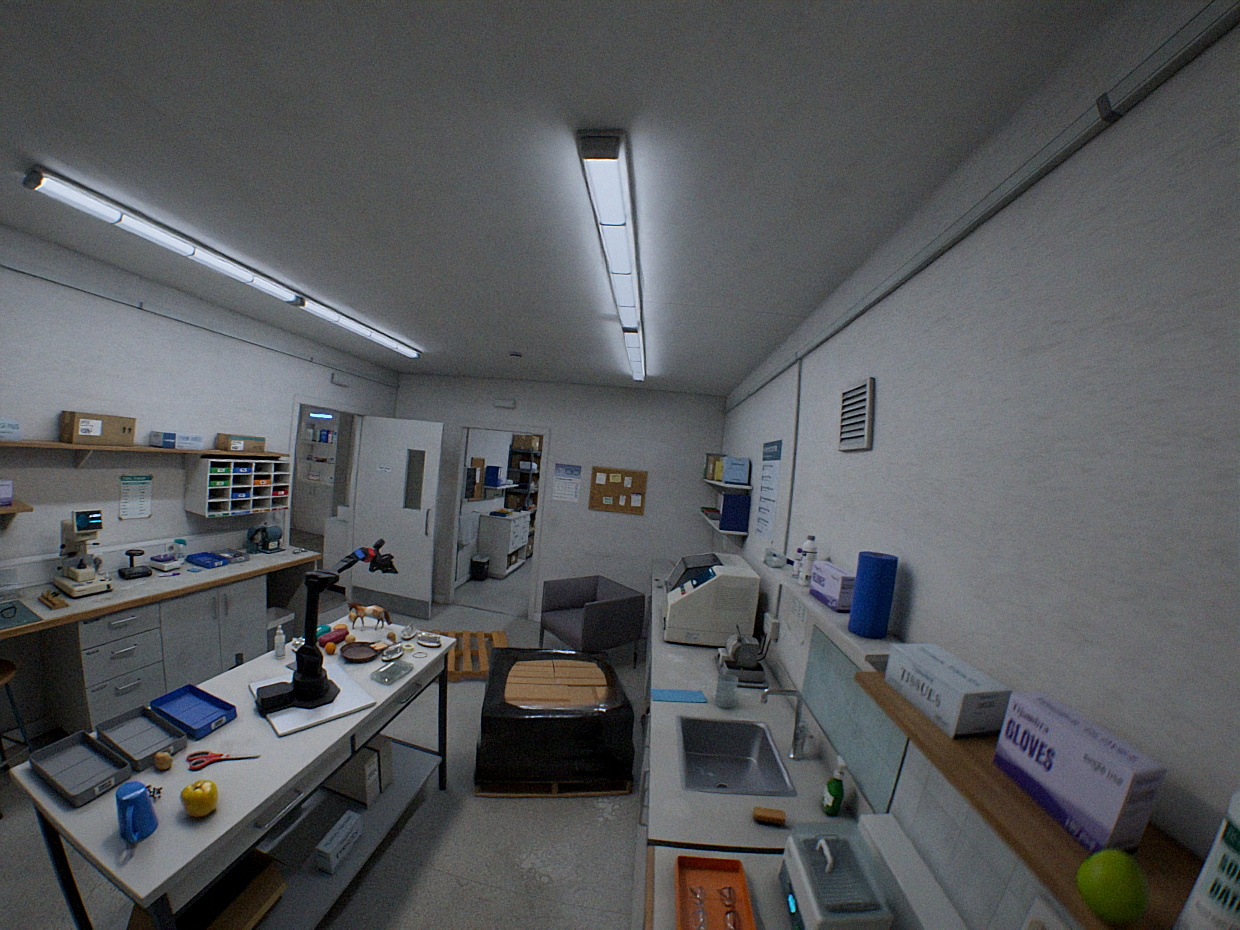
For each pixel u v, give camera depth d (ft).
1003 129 2.146
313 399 11.716
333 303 8.043
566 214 4.536
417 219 4.748
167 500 7.259
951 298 2.952
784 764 4.064
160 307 6.660
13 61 1.451
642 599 12.237
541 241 5.222
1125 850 0.819
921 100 2.224
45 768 1.885
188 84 2.264
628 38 2.235
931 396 3.236
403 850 4.937
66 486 5.099
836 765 3.784
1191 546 1.058
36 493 4.563
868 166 3.026
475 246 5.449
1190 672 0.957
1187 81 0.874
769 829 3.122
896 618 3.400
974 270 2.645
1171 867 0.689
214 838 2.104
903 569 3.420
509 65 2.505
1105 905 0.628
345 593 14.800
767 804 3.452
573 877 4.968
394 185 4.017
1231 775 0.677
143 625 5.311
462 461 16.110
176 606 5.996
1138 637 1.235
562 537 15.306
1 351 3.840
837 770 3.359
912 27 1.735
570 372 13.638
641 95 2.727
